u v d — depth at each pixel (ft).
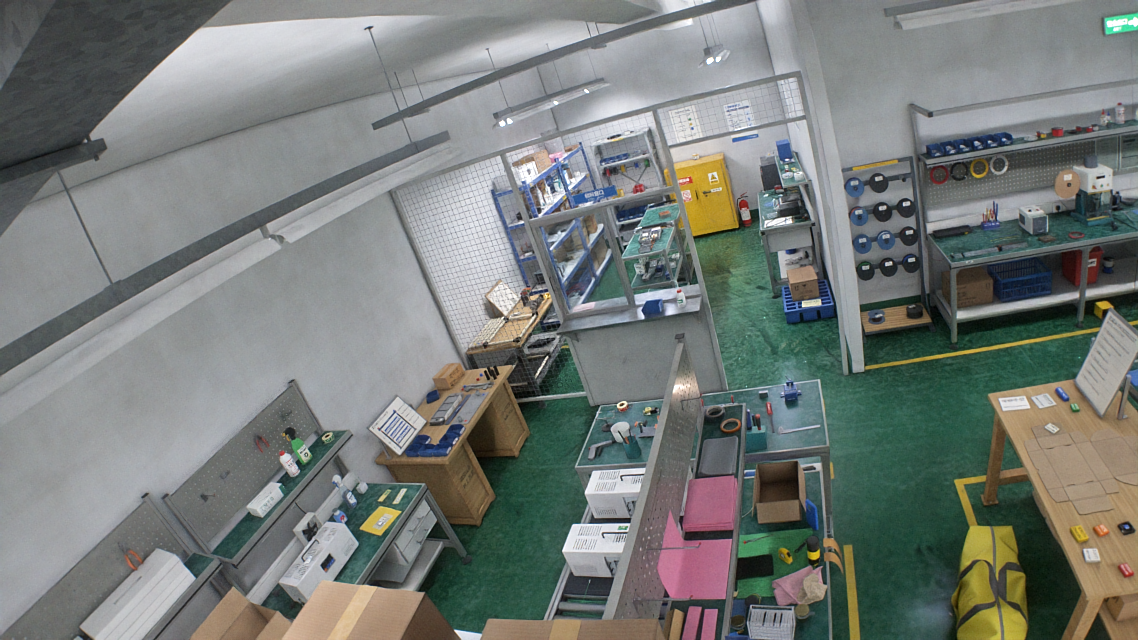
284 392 10.870
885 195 14.059
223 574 8.640
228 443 9.359
